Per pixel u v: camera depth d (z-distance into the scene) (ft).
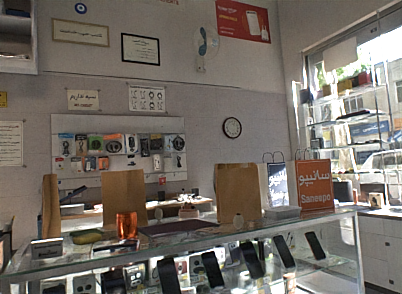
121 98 9.866
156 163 9.804
